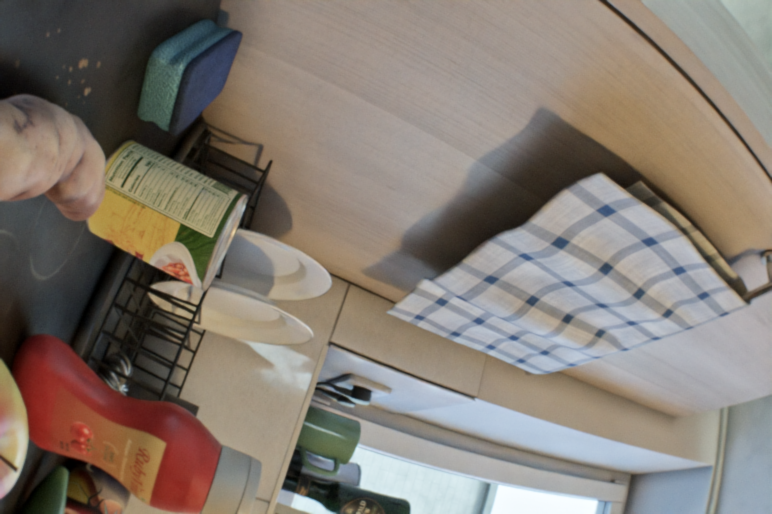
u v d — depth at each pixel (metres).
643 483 1.161
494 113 0.365
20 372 0.202
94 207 0.204
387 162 0.459
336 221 0.582
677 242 0.338
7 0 0.095
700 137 0.302
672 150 0.326
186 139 0.433
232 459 0.254
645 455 0.914
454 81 0.349
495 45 0.308
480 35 0.304
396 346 0.715
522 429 0.880
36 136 0.118
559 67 0.305
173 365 0.360
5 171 0.105
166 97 0.273
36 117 0.120
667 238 0.341
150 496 0.226
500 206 0.466
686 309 0.425
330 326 0.686
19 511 0.236
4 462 0.107
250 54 0.377
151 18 0.226
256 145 0.492
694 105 0.280
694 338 0.574
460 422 0.953
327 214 0.574
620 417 0.855
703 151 0.312
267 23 0.342
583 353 0.583
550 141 0.370
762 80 0.426
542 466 1.119
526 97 0.340
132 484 0.226
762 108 0.325
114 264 0.361
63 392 0.212
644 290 0.415
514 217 0.474
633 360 0.694
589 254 0.393
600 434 0.817
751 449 0.865
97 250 0.320
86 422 0.218
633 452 0.900
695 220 0.382
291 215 0.601
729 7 1.518
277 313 0.518
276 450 0.584
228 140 0.497
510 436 0.974
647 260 0.381
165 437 0.228
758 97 0.337
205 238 0.284
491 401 0.751
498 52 0.312
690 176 0.340
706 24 0.340
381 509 0.653
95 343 0.336
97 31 0.175
